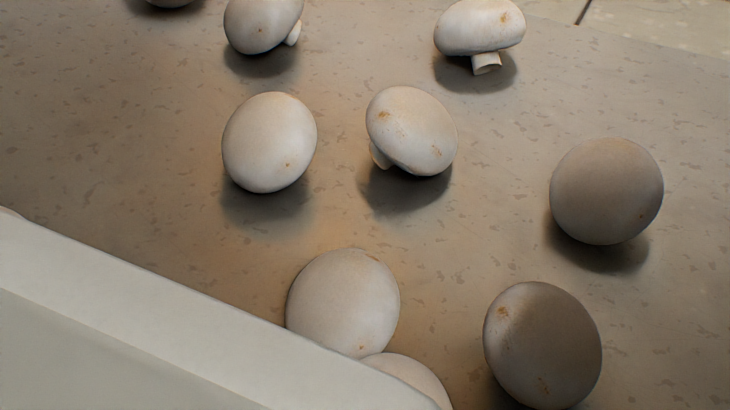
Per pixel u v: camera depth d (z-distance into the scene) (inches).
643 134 19.11
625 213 15.87
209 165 18.27
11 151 18.47
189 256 16.49
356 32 21.74
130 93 19.91
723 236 17.03
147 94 19.89
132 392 8.07
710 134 19.12
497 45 19.61
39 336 8.25
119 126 19.10
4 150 18.49
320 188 17.83
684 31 36.63
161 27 21.74
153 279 8.27
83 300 8.09
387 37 21.60
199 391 7.54
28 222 8.86
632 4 38.04
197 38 21.45
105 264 8.40
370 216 17.29
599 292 16.01
